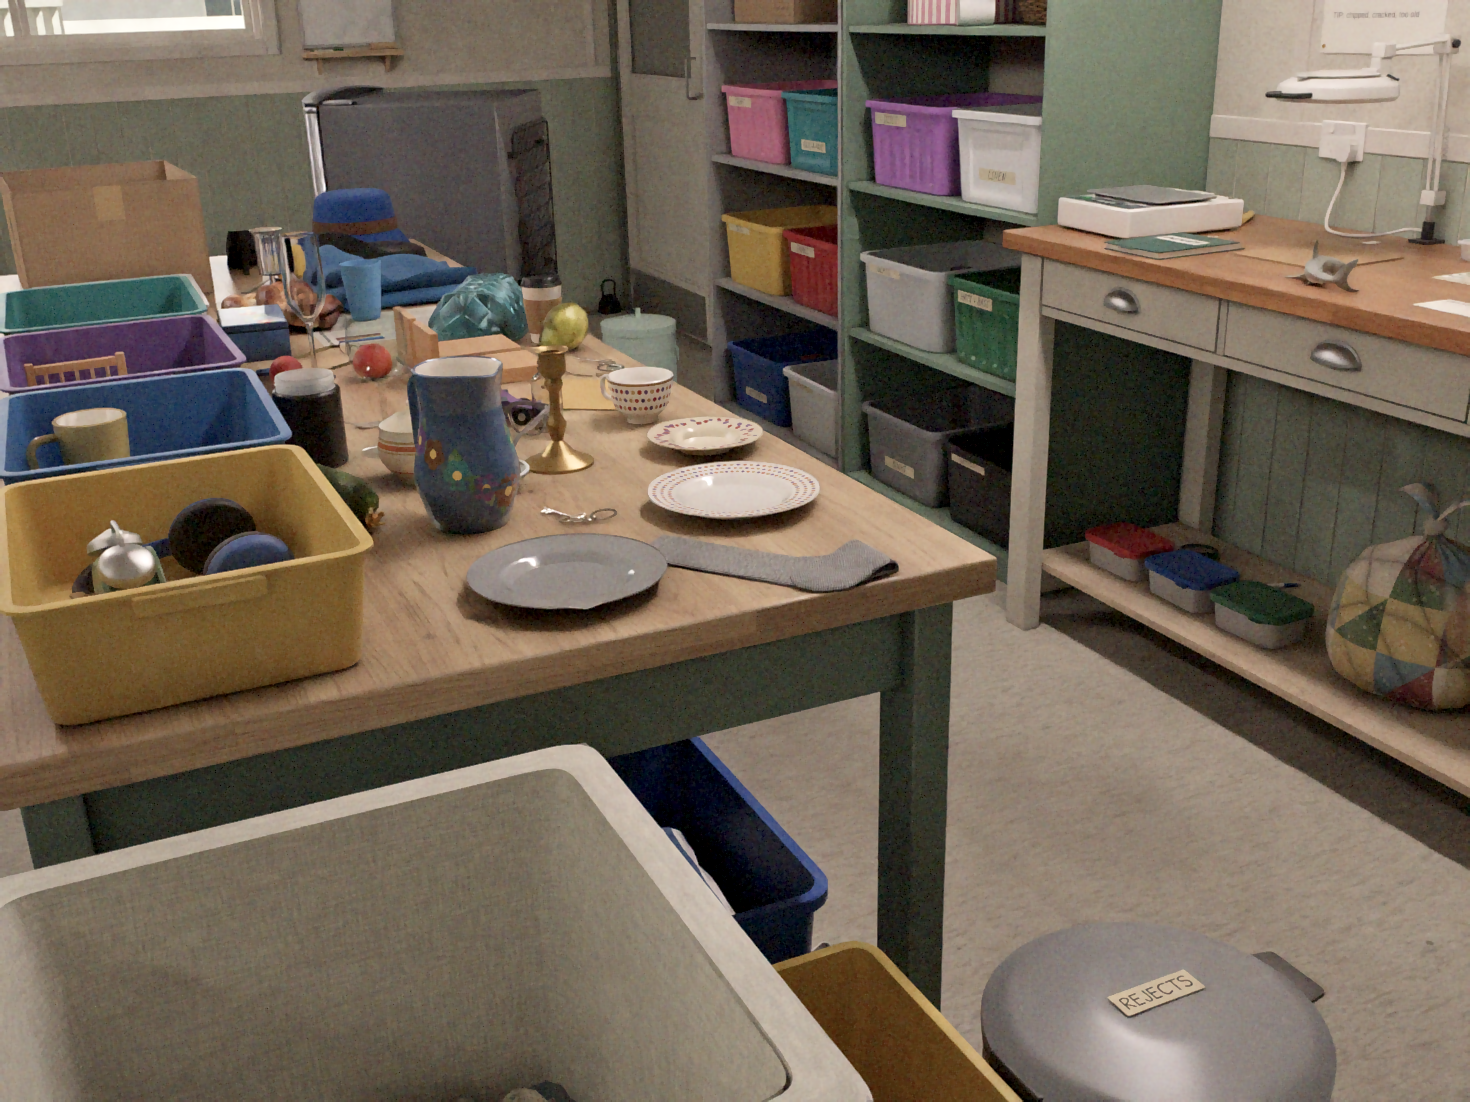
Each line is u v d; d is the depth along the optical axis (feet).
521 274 12.173
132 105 18.994
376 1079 3.894
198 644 3.790
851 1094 2.683
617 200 22.198
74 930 3.445
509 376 6.989
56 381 6.695
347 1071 3.853
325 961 3.738
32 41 18.396
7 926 3.319
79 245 8.967
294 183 20.144
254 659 3.878
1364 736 8.282
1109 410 11.286
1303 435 10.551
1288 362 8.126
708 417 6.090
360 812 3.686
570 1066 4.024
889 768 5.104
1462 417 7.165
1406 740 8.171
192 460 4.696
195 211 9.221
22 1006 3.296
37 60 18.373
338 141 11.441
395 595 4.522
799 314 14.205
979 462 11.819
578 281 22.337
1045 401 10.369
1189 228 9.681
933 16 11.724
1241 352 8.438
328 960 3.741
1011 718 9.659
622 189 21.931
